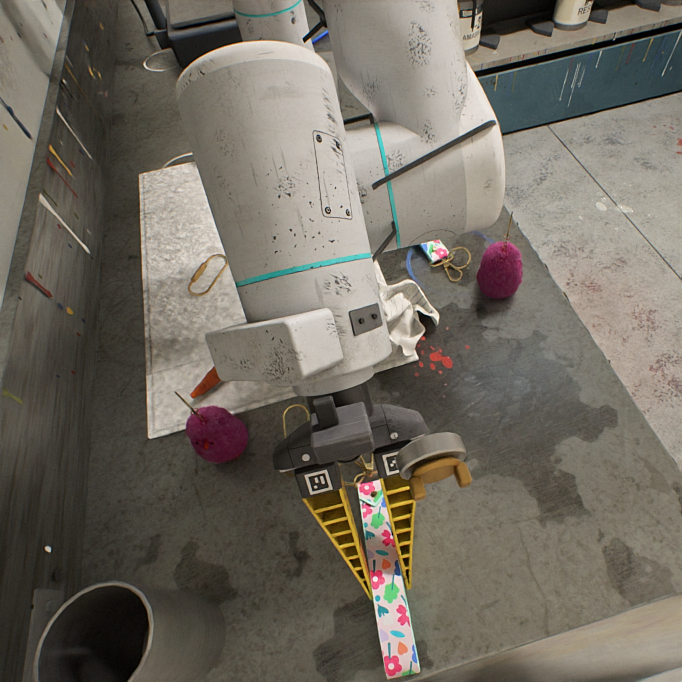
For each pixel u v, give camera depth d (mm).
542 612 379
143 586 312
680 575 386
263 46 220
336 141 253
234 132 230
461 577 398
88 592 301
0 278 456
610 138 2179
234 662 377
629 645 631
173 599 329
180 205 691
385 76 314
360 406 267
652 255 1776
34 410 422
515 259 504
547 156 2144
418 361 517
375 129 324
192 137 246
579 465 442
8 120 549
